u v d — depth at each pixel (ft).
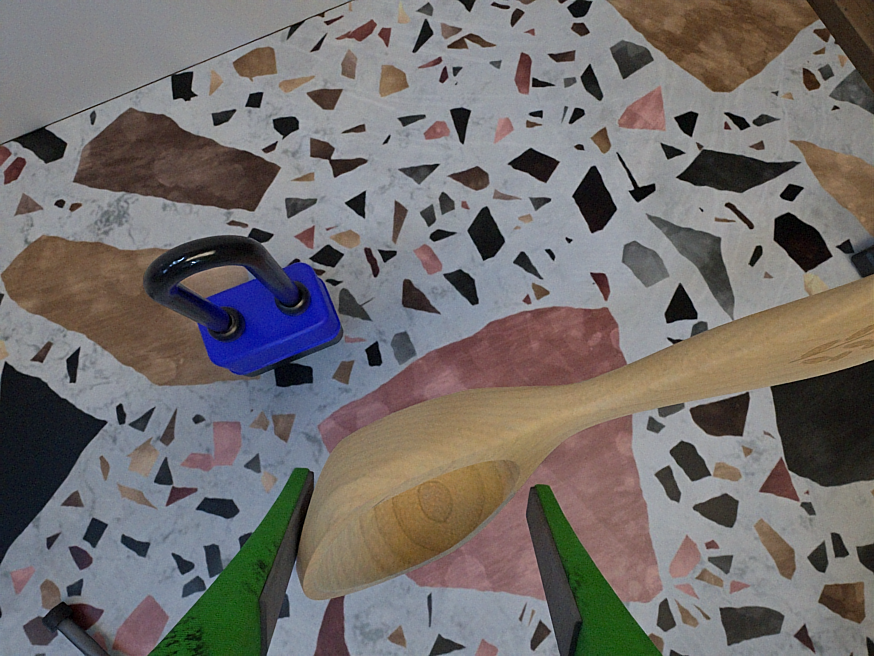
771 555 0.832
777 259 0.927
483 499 0.434
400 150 0.957
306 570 0.340
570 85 0.987
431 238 0.926
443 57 0.995
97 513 0.831
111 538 0.824
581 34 1.008
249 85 0.978
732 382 0.344
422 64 0.991
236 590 0.294
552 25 1.011
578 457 0.857
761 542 0.836
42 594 0.807
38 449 0.848
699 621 0.812
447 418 0.352
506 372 0.882
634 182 0.951
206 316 0.628
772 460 0.860
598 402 0.354
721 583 0.823
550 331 0.897
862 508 0.848
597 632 0.285
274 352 0.762
